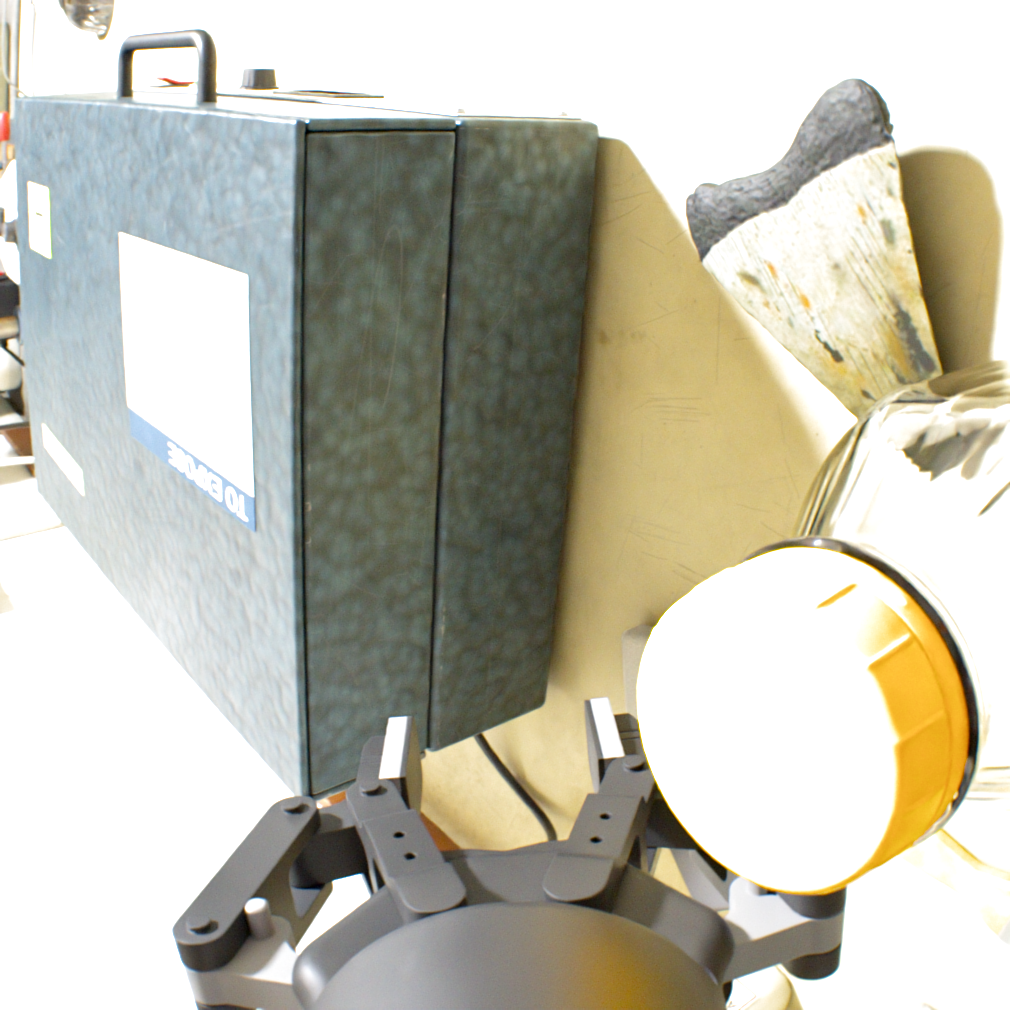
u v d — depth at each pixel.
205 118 0.402
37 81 1.113
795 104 0.365
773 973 0.452
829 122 0.321
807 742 0.140
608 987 0.136
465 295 0.419
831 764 0.137
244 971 0.187
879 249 0.326
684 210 0.420
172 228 0.447
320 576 0.421
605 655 0.515
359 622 0.443
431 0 0.518
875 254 0.328
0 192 0.963
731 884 0.201
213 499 0.465
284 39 0.644
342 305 0.384
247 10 0.676
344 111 0.400
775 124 0.375
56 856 0.635
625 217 0.447
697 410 0.437
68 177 0.562
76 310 0.587
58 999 0.522
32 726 0.764
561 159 0.426
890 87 0.332
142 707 0.805
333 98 0.489
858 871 0.136
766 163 0.382
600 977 0.138
